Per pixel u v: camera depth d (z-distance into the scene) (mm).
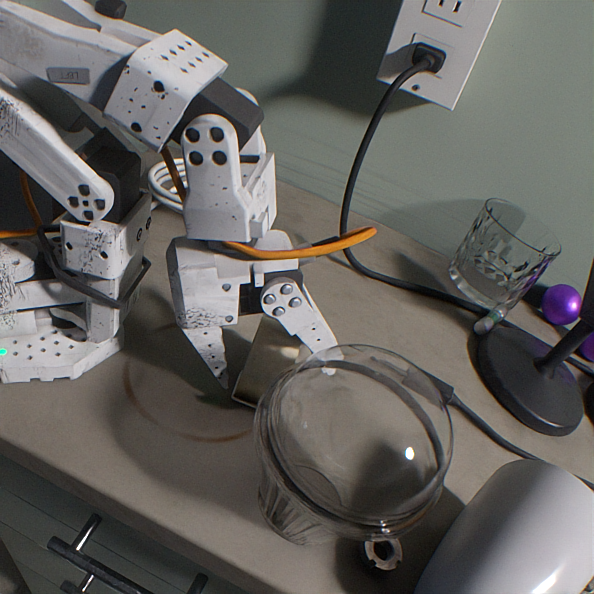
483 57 246
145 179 433
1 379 313
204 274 217
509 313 366
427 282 376
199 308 235
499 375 311
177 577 398
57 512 432
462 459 294
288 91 369
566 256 329
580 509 181
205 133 154
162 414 305
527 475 205
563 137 254
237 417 305
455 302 362
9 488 453
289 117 392
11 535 619
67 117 203
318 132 389
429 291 363
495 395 318
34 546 596
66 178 197
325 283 366
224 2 321
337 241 198
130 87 147
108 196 202
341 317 349
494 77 254
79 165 192
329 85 344
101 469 288
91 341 300
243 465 290
